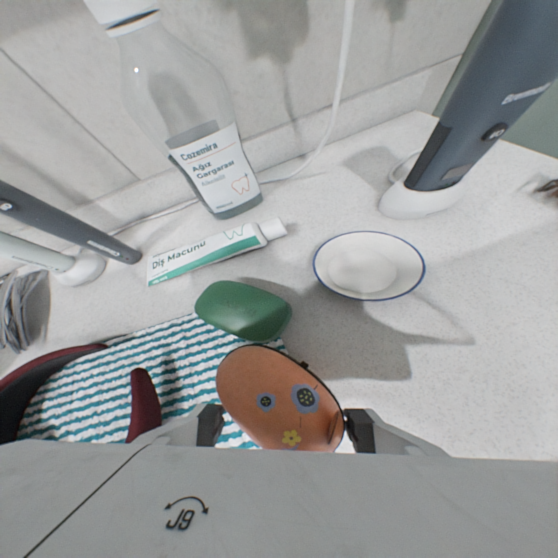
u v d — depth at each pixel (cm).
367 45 21.2
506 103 11.3
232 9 15.9
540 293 15.3
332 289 16.3
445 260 17.9
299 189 25.8
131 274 24.3
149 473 5.4
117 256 22.5
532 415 12.4
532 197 19.2
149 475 5.3
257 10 16.4
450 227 19.4
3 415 16.6
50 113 17.4
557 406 12.3
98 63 15.9
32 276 27.0
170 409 16.0
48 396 18.5
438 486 5.0
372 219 21.5
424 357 14.8
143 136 21.2
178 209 28.0
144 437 7.8
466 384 13.6
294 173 24.6
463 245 18.3
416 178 17.0
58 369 19.1
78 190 23.7
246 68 19.3
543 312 14.7
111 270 25.2
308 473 5.4
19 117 17.0
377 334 16.1
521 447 11.8
